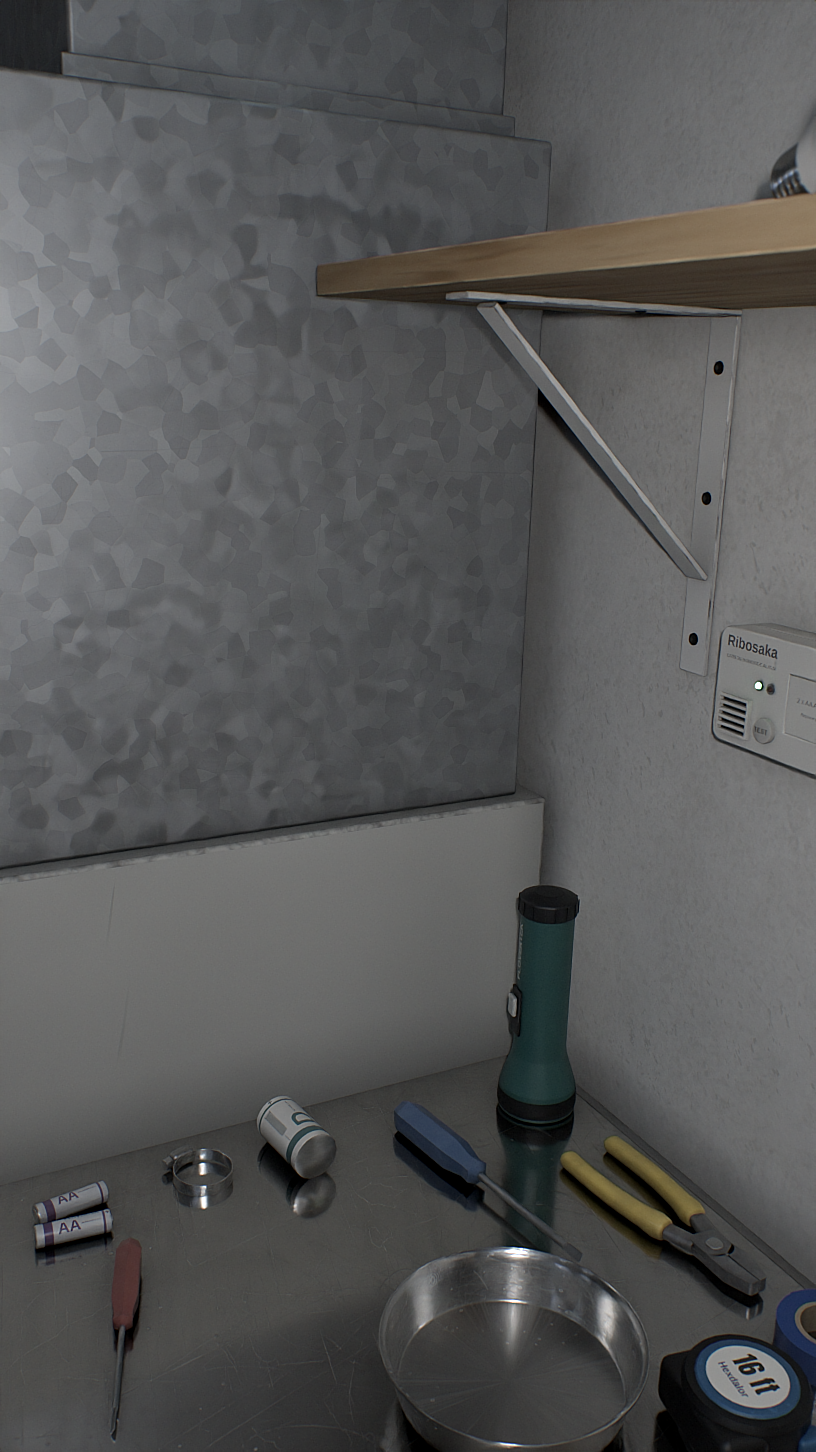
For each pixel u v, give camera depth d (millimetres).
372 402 907
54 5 808
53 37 818
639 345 911
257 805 946
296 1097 1013
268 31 845
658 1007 970
